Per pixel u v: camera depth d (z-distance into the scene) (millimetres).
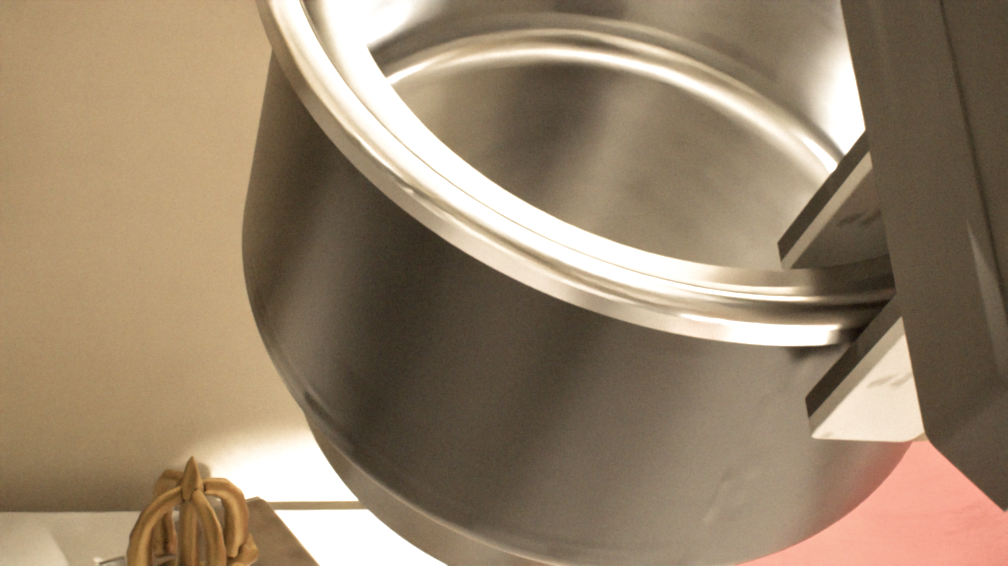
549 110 634
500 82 636
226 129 885
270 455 952
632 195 623
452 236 489
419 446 547
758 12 631
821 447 541
